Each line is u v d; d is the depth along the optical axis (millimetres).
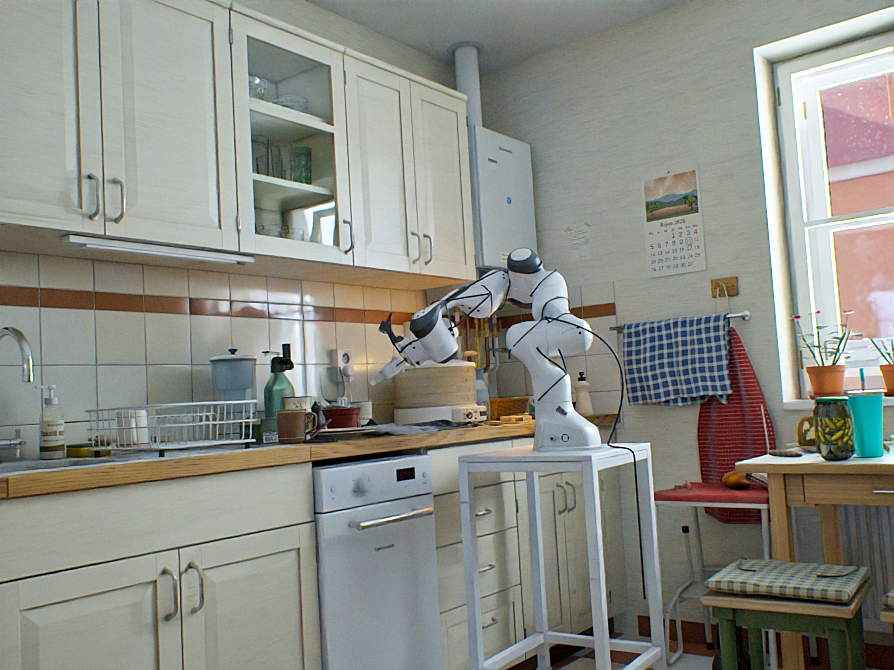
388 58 3448
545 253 3682
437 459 2554
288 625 2063
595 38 3546
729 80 3188
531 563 2901
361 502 2255
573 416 2476
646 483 2567
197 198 2281
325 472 2165
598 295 3506
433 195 3078
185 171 2259
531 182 3614
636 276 3411
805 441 2626
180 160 2249
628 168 3441
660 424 3335
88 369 2327
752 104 3132
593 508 2229
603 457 2297
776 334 3062
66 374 2278
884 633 2827
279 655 2034
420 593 2411
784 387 3067
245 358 2514
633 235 3422
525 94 3760
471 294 2701
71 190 2008
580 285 3571
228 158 2371
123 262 2432
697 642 3216
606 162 3504
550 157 3674
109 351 2380
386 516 2257
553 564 3003
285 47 2576
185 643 1839
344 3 3148
